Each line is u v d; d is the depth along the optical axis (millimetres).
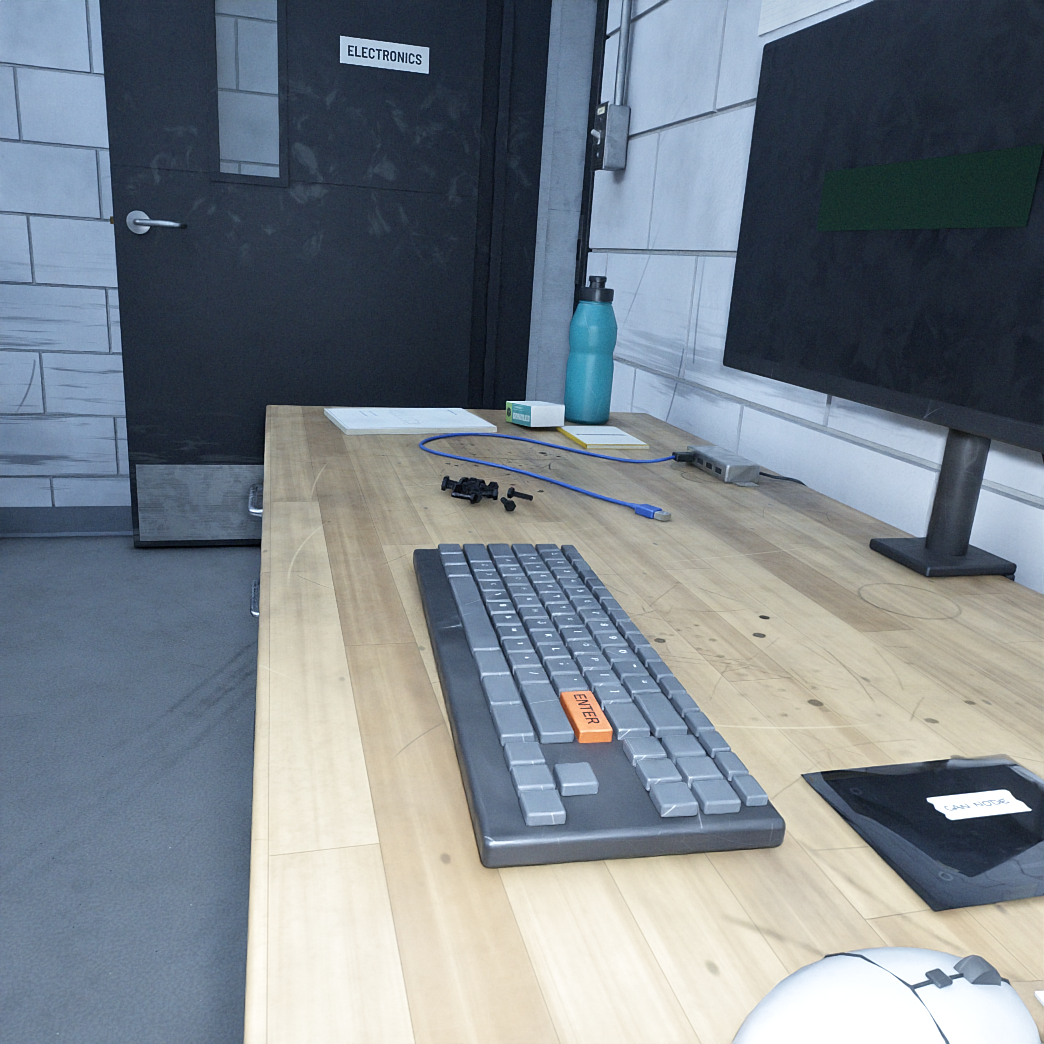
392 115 2669
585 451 1130
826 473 1066
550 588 597
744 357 925
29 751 1713
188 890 1378
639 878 355
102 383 2818
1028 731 495
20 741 1744
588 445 1164
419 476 963
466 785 391
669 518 856
